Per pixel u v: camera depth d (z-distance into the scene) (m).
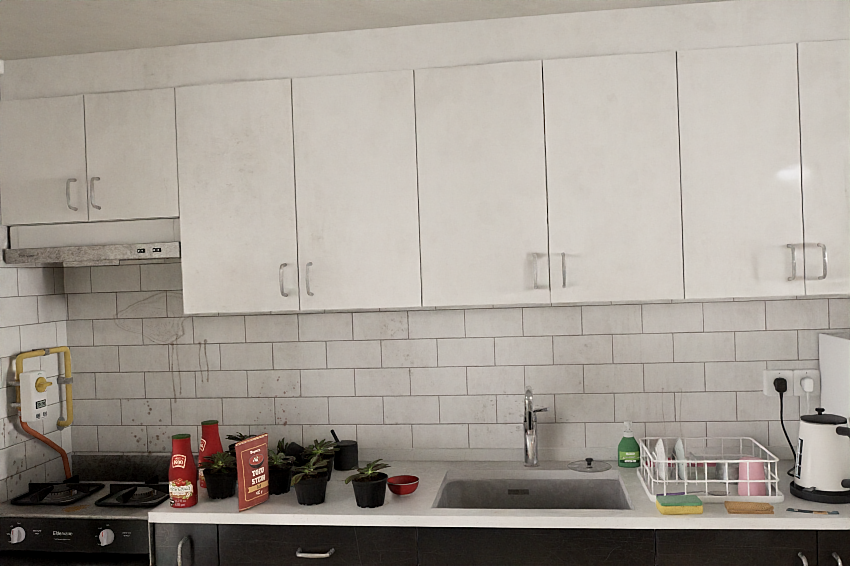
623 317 2.540
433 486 2.323
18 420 2.541
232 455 2.502
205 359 2.748
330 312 2.680
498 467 2.518
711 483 2.226
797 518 1.913
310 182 2.351
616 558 1.997
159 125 2.417
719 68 2.177
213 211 2.397
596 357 2.554
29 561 2.282
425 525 2.047
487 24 2.287
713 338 2.501
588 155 2.233
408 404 2.647
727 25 2.191
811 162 2.147
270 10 2.145
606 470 2.427
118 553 2.266
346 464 2.541
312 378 2.693
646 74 2.206
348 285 2.341
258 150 2.373
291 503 2.199
